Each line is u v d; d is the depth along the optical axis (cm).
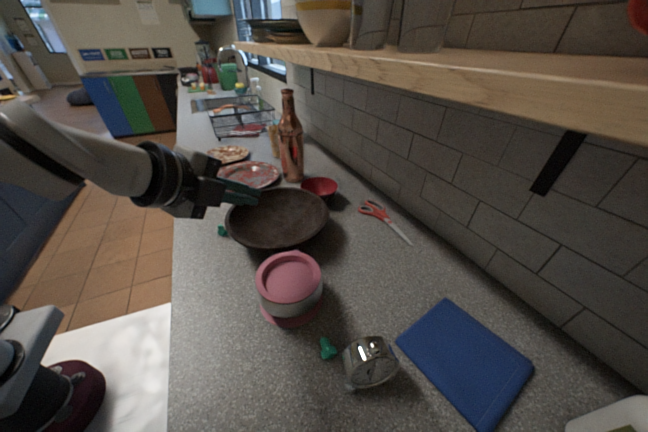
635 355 34.6
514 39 37.6
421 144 59.8
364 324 43.2
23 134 15.4
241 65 237.9
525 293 46.4
